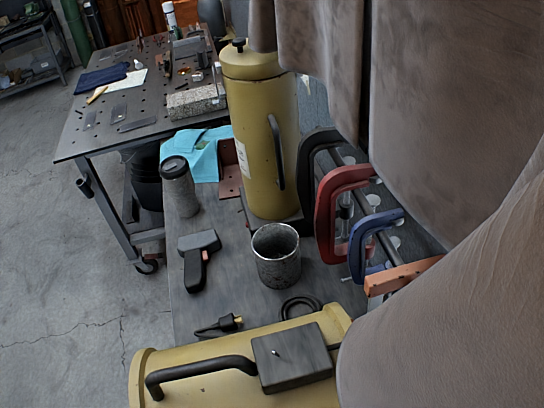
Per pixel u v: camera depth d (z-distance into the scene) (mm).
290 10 475
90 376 1686
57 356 1768
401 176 311
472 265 118
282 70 707
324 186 616
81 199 2632
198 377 493
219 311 886
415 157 278
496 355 102
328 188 621
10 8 3793
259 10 575
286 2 472
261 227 897
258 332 565
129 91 1750
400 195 325
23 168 3032
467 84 200
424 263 479
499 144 202
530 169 121
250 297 905
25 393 1617
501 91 183
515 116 182
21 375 1689
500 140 200
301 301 871
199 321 871
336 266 941
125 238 1864
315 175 1172
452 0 177
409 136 275
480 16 168
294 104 784
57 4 3980
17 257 2290
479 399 111
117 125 1535
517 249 96
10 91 3979
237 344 540
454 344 122
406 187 309
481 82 191
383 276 470
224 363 435
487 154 213
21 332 1879
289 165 864
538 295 86
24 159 3134
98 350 1787
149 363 528
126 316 1922
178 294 929
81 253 2265
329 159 1085
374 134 340
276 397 469
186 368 432
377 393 186
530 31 149
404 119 274
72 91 4009
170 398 473
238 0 2044
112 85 1822
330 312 568
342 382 245
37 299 2037
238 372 494
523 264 93
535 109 167
